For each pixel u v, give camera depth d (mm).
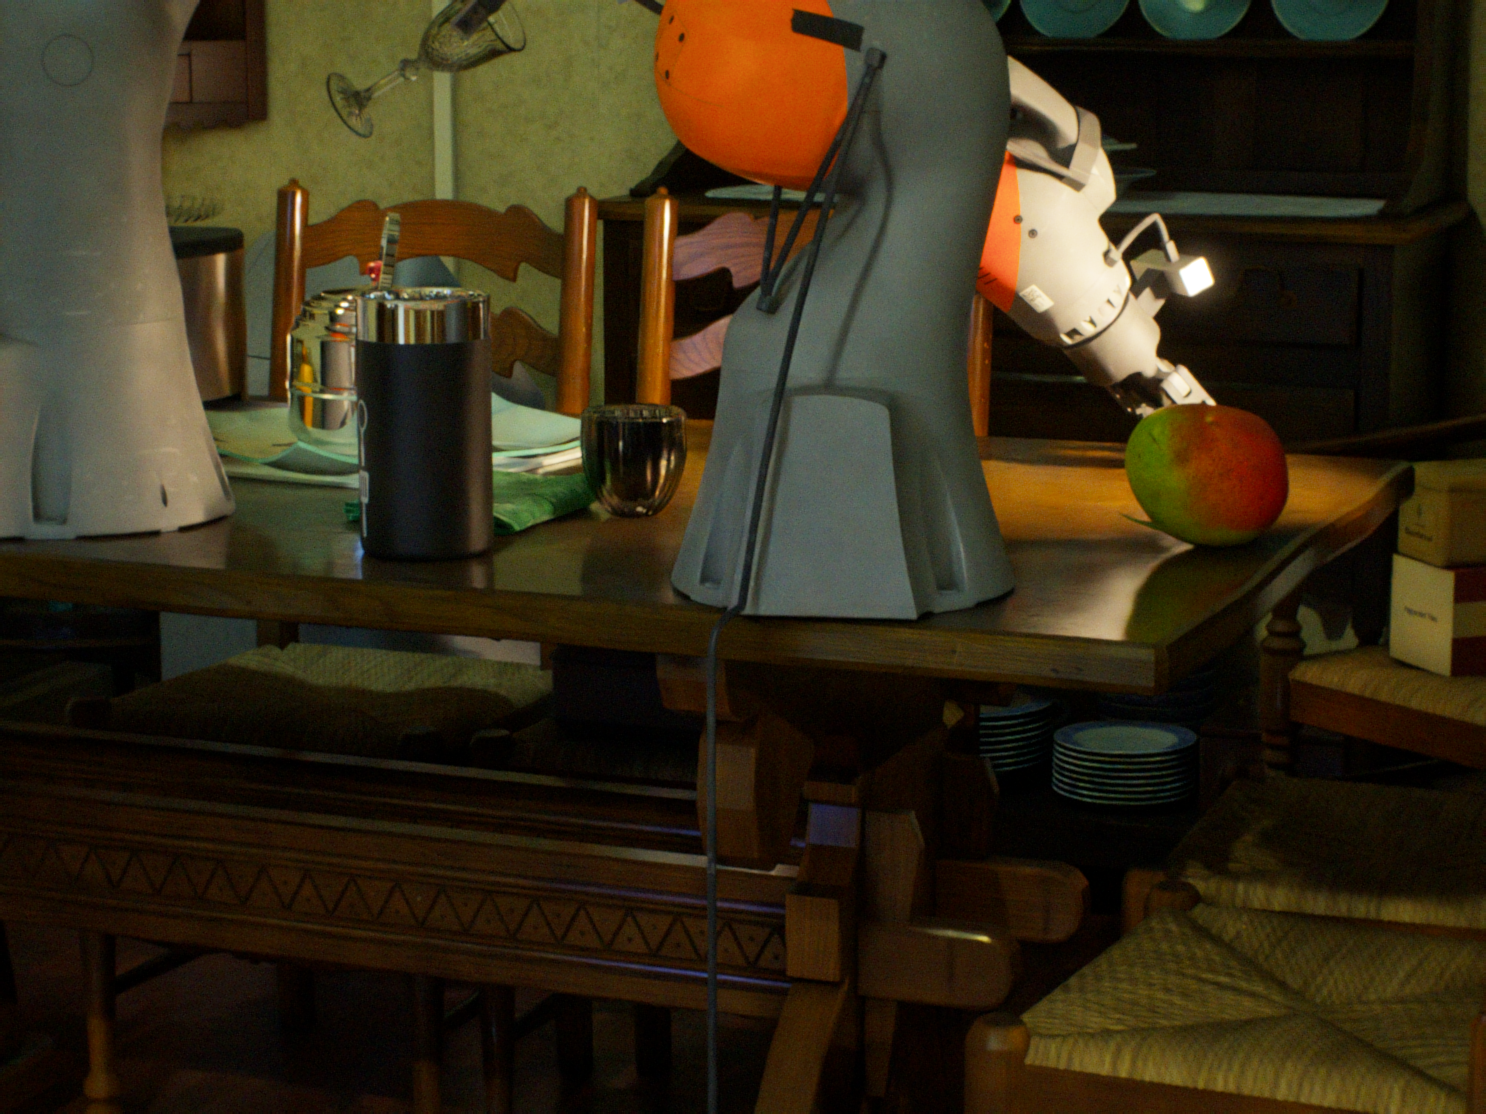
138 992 3864
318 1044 3681
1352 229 3842
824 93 2182
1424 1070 2271
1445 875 2740
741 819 2373
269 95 4852
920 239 2234
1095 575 2367
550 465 2868
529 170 4721
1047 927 2733
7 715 4867
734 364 2270
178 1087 3542
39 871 2875
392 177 4802
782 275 2283
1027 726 4208
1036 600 2277
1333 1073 2235
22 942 4057
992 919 2751
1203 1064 2266
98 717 3305
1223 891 2691
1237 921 2591
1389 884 2678
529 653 4144
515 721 3365
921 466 2240
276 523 2582
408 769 2945
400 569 2392
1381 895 2660
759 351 2247
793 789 2438
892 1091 3529
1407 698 3395
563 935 2691
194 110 4804
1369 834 2883
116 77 2471
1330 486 2754
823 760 2584
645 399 3448
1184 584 2333
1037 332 2783
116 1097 3391
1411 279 4013
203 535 2530
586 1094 3520
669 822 2848
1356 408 3936
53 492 2534
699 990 2650
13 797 2871
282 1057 3638
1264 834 2832
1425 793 2960
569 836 2888
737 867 2424
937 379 2250
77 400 2523
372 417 2411
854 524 2189
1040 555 2444
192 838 2811
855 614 2201
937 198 2233
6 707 4863
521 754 3153
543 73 4687
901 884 2579
